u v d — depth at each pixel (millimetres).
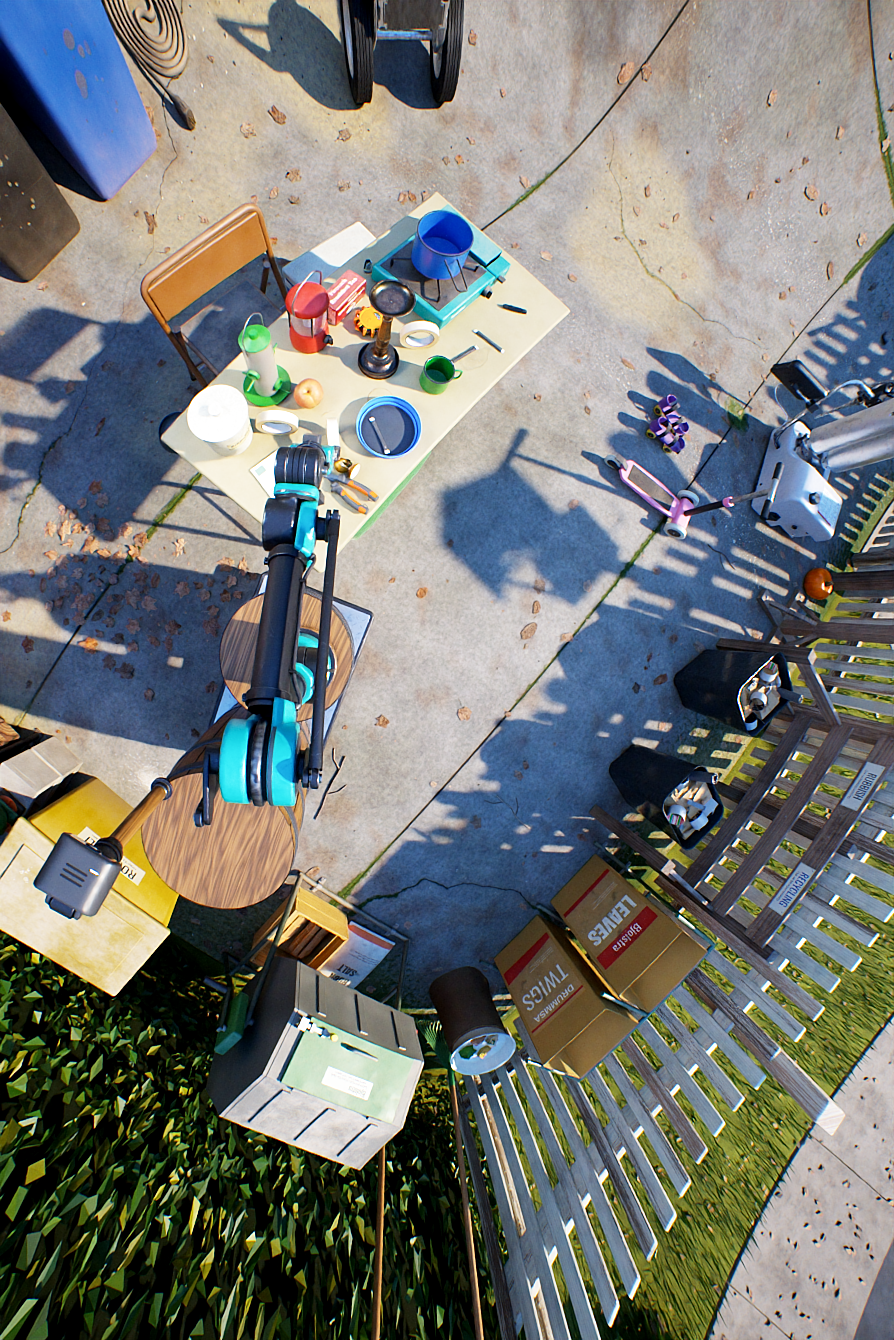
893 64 2110
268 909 2013
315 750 516
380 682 1985
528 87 1749
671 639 2245
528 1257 1497
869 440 1816
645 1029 1735
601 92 1819
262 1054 1172
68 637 1698
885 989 3261
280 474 690
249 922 2003
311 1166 1460
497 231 1813
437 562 1969
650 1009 1634
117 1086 1265
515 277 1176
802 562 2408
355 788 2021
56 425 1567
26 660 1665
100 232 1493
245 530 1801
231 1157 1321
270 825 940
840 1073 3310
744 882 1790
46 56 1207
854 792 1610
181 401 1673
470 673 2057
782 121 2028
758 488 2215
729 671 1952
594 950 1841
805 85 2028
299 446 765
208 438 947
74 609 1691
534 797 2200
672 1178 1336
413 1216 1568
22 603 1633
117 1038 1329
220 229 932
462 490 1950
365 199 1678
